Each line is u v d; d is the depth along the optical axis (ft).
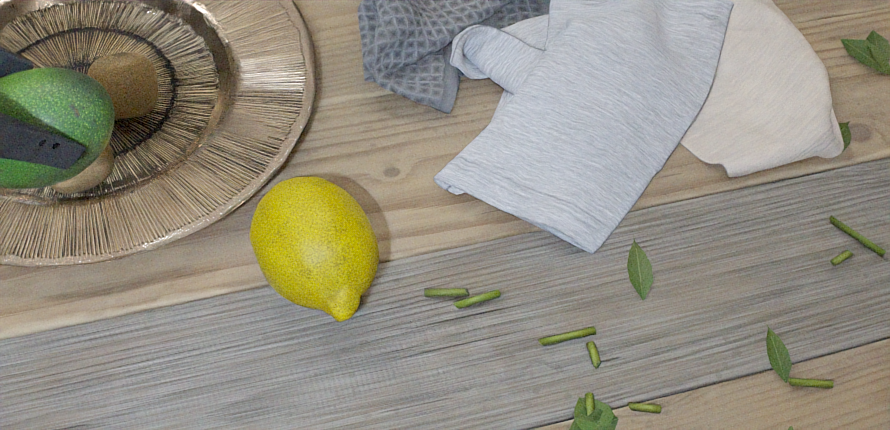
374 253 2.659
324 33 3.225
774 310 2.807
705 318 2.790
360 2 3.222
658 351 2.740
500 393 2.672
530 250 2.876
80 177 2.809
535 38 3.172
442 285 2.817
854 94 3.176
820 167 3.040
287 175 2.971
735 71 3.177
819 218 2.952
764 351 2.747
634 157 2.969
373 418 2.630
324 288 2.610
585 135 2.951
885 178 3.027
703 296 2.822
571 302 2.803
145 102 2.967
